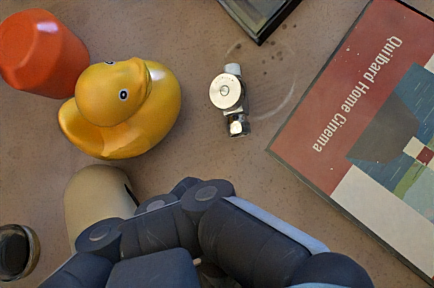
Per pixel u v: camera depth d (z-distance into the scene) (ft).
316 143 1.032
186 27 1.253
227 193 0.434
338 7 1.113
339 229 1.028
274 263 0.332
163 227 0.427
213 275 0.455
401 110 0.981
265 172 1.108
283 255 0.330
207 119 1.186
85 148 1.082
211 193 0.439
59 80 1.241
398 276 0.972
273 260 0.333
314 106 1.048
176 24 1.266
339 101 1.030
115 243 0.424
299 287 0.285
